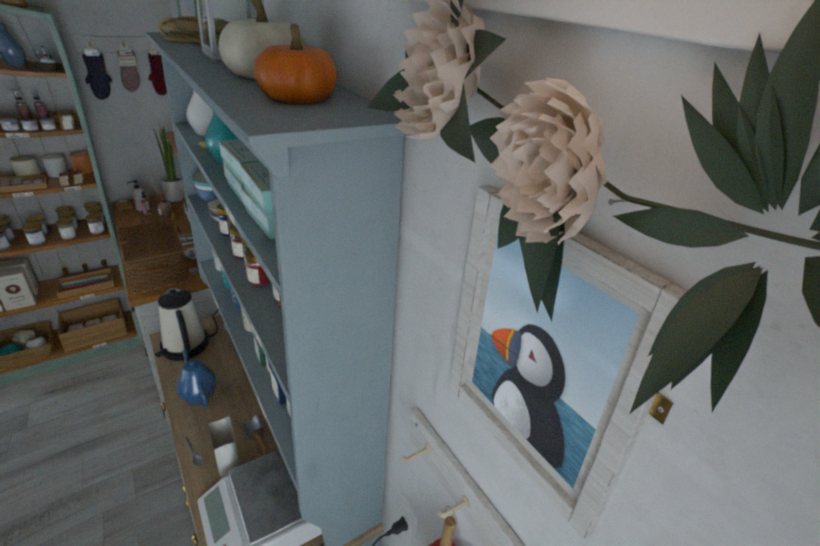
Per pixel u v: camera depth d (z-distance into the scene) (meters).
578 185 0.397
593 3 0.416
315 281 0.783
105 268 2.857
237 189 1.061
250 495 1.201
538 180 0.471
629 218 0.410
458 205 0.699
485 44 0.472
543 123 0.435
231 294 1.563
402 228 0.862
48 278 2.778
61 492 2.143
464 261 0.716
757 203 0.322
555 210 0.431
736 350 0.330
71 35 2.366
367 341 0.924
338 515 1.141
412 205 0.813
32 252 2.432
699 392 0.440
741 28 0.325
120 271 2.736
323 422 0.956
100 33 2.437
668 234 0.377
